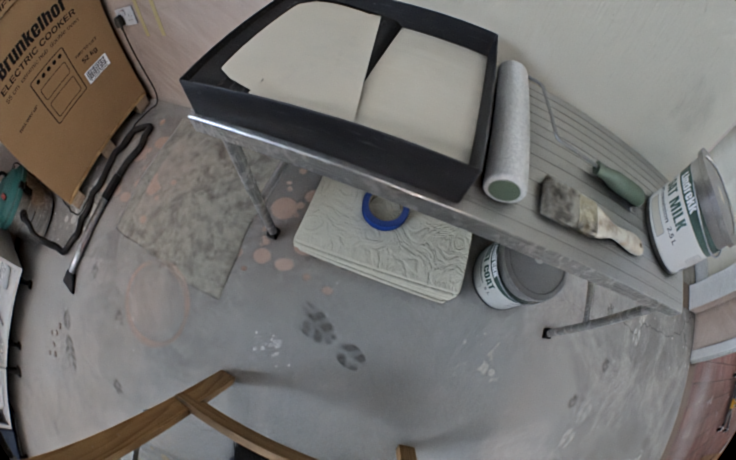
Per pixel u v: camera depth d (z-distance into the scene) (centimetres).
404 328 70.5
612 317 41.3
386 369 65.7
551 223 29.3
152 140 92.1
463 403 61.6
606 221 28.3
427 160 25.5
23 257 62.2
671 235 24.1
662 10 14.7
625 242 27.3
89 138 72.7
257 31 34.2
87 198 79.6
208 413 40.1
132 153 85.5
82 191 80.6
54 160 57.0
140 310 65.7
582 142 35.7
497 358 67.0
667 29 16.5
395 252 66.6
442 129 31.7
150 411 30.5
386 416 60.1
